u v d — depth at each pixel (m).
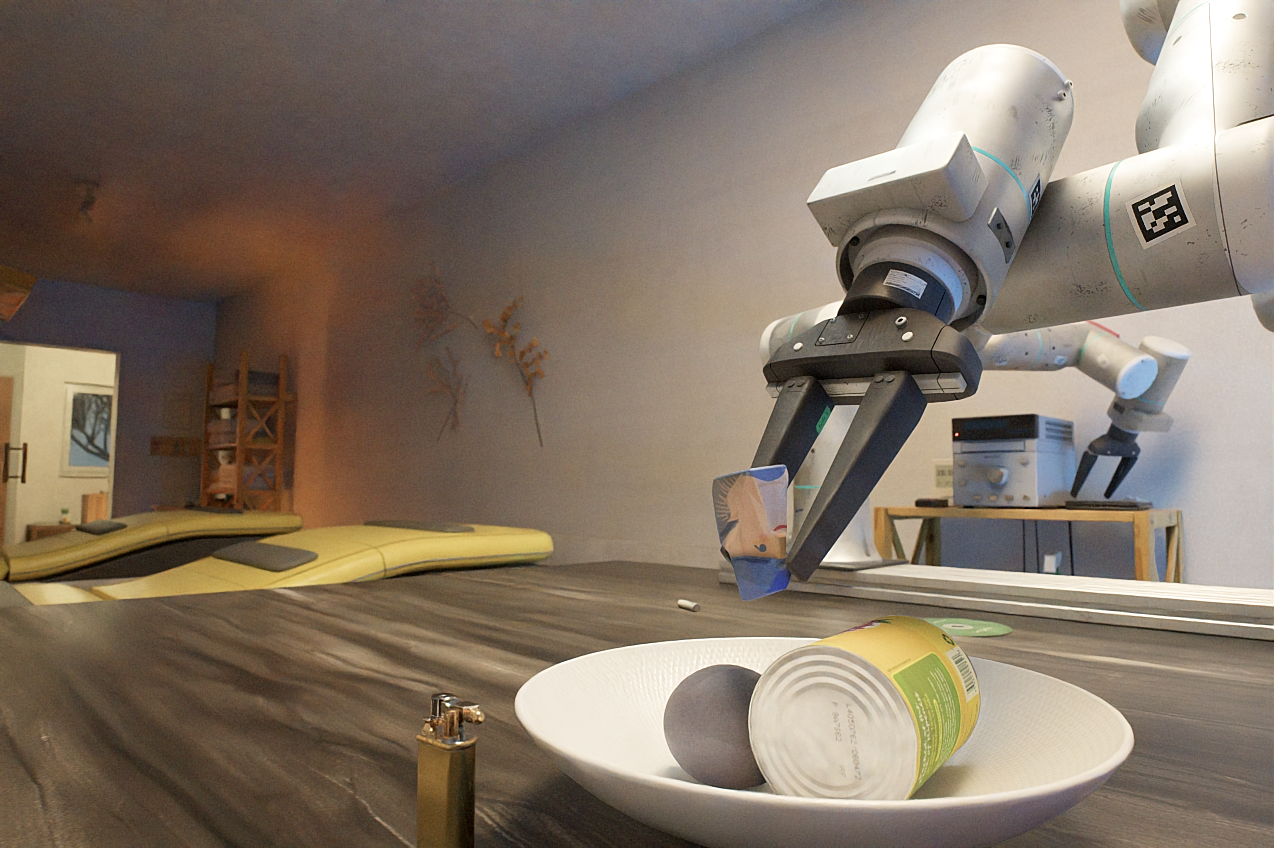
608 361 3.212
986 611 1.049
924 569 1.211
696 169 2.927
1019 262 0.527
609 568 1.601
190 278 6.092
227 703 0.586
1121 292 0.492
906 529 2.263
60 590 1.752
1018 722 0.401
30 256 5.462
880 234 0.464
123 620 0.928
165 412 6.655
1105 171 0.495
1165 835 0.366
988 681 0.440
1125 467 1.798
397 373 4.478
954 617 1.006
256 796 0.411
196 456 6.804
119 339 6.439
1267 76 0.475
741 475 0.377
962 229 0.435
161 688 0.624
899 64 2.358
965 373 0.392
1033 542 2.013
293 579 1.709
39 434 8.987
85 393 9.432
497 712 0.575
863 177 0.461
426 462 4.191
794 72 2.634
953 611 1.056
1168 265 0.461
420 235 4.385
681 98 3.004
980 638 0.865
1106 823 0.381
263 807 0.397
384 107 3.319
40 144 3.632
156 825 0.371
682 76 3.007
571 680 0.437
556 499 3.397
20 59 2.883
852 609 1.074
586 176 3.381
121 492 6.397
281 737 0.509
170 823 0.374
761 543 0.378
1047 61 0.508
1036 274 0.521
